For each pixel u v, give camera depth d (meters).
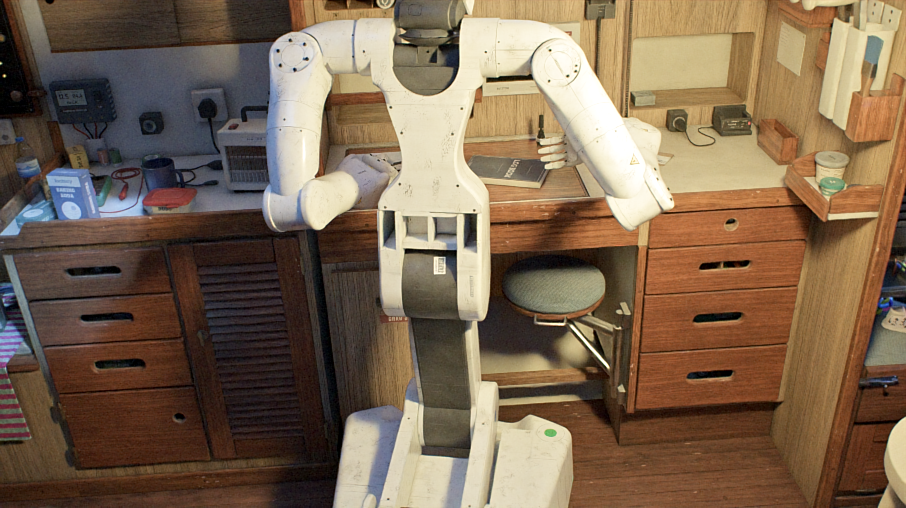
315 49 1.479
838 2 1.686
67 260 2.019
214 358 2.177
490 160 2.253
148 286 2.065
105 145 2.382
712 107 2.454
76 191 1.982
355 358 2.201
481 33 1.441
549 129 2.458
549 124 2.450
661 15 2.318
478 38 1.441
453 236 1.620
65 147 2.378
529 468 1.874
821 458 2.165
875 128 1.733
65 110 2.291
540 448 1.930
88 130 2.346
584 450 2.472
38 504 2.361
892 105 1.711
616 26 2.325
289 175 1.435
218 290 2.081
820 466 2.174
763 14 2.333
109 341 2.138
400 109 1.505
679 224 2.068
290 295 2.100
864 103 1.705
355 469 1.891
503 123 2.441
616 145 1.396
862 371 2.005
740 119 2.379
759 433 2.488
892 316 2.159
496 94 2.371
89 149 2.369
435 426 1.878
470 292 1.587
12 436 2.253
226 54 2.280
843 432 2.072
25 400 2.226
